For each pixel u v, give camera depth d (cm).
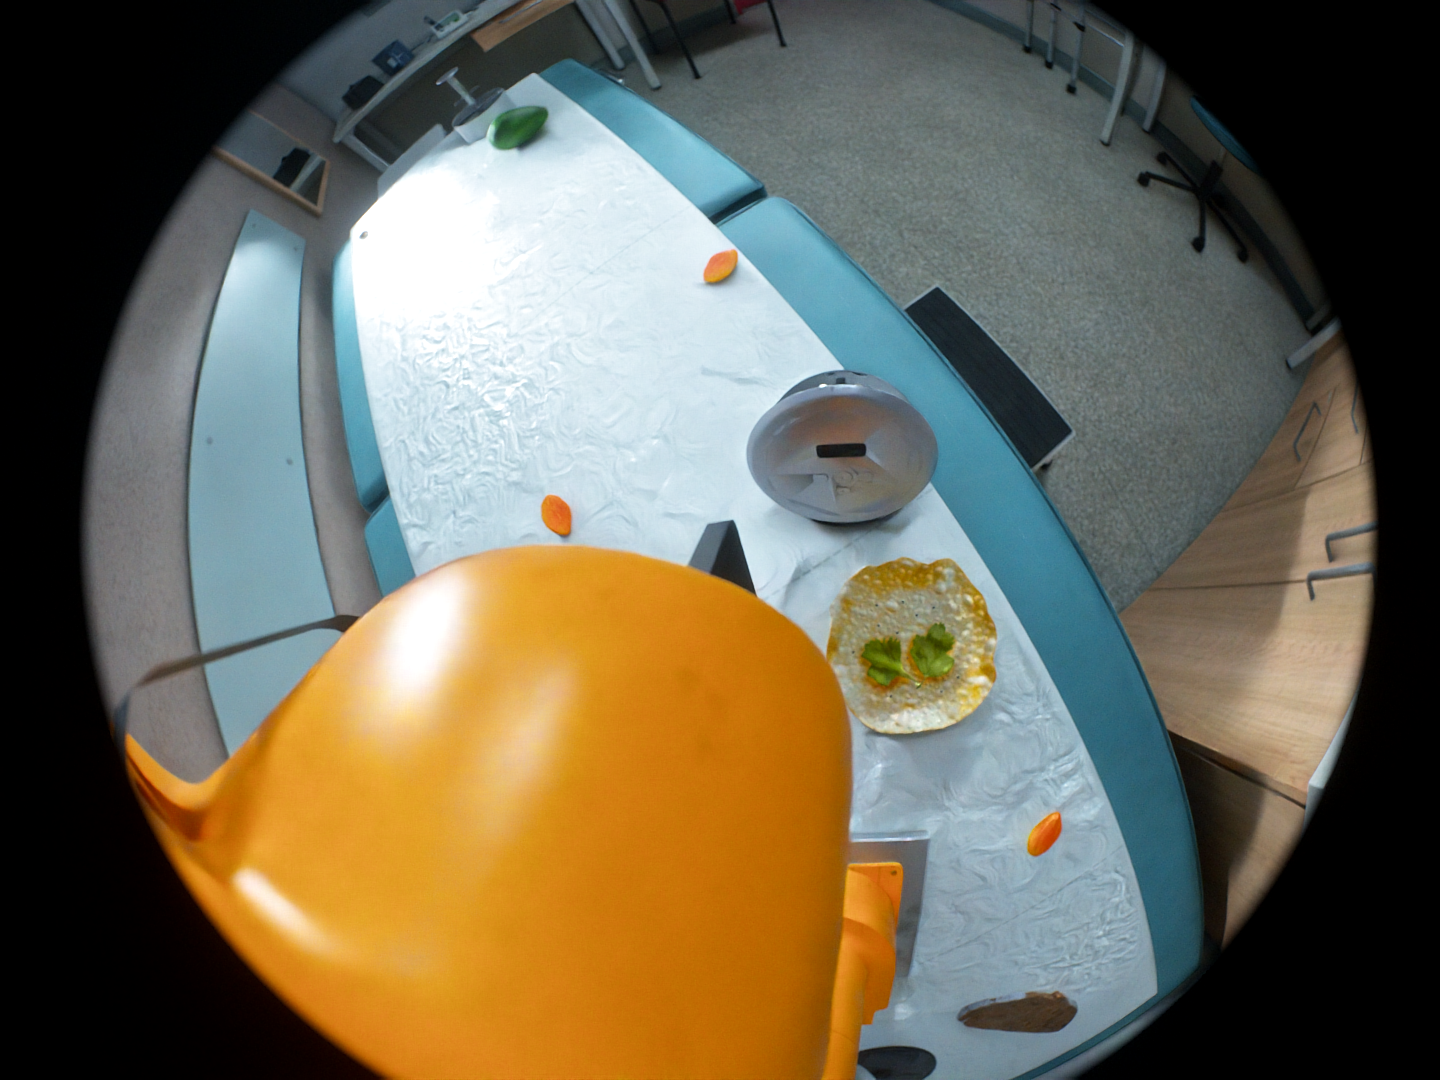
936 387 38.6
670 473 43.5
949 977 31.2
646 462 44.2
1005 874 32.0
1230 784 25.4
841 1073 13.7
